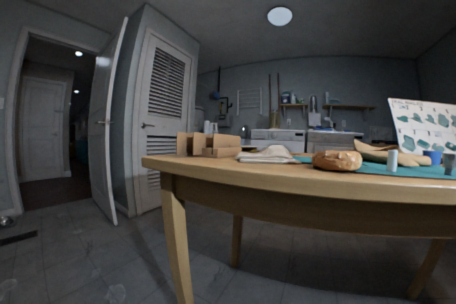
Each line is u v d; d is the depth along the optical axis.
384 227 0.141
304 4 1.077
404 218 0.125
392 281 0.423
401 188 0.102
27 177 1.525
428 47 0.835
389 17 0.797
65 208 1.143
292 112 2.369
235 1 1.184
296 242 1.023
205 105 3.216
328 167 0.181
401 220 0.128
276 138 1.759
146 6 1.111
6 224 0.535
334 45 1.639
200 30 1.710
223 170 0.212
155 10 1.223
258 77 2.607
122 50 1.291
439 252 0.245
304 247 0.945
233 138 0.427
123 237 0.965
